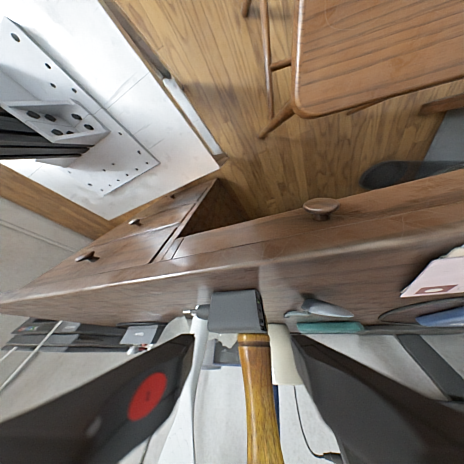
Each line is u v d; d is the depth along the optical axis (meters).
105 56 0.180
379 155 0.661
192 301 0.173
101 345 0.458
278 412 0.261
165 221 0.335
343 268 0.098
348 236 0.088
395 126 0.575
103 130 0.224
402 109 0.535
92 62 0.184
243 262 0.101
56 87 0.195
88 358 0.646
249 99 0.519
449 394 0.246
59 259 0.998
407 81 0.206
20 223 0.901
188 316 0.254
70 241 1.081
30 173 0.303
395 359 0.354
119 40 0.170
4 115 0.168
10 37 0.164
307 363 0.056
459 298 0.142
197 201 0.413
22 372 0.704
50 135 0.188
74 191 0.337
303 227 0.138
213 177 0.757
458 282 0.101
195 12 0.386
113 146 0.252
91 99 0.204
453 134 0.548
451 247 0.077
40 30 0.165
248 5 0.352
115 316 0.264
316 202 0.127
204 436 0.353
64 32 0.166
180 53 0.440
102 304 0.192
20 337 0.482
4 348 0.465
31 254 0.897
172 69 0.466
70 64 0.185
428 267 0.085
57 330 0.425
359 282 0.118
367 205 0.134
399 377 0.330
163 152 0.267
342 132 0.594
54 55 0.180
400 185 0.143
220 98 0.518
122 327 0.389
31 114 0.177
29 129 0.177
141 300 0.173
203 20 0.396
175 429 0.112
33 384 0.629
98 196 0.347
